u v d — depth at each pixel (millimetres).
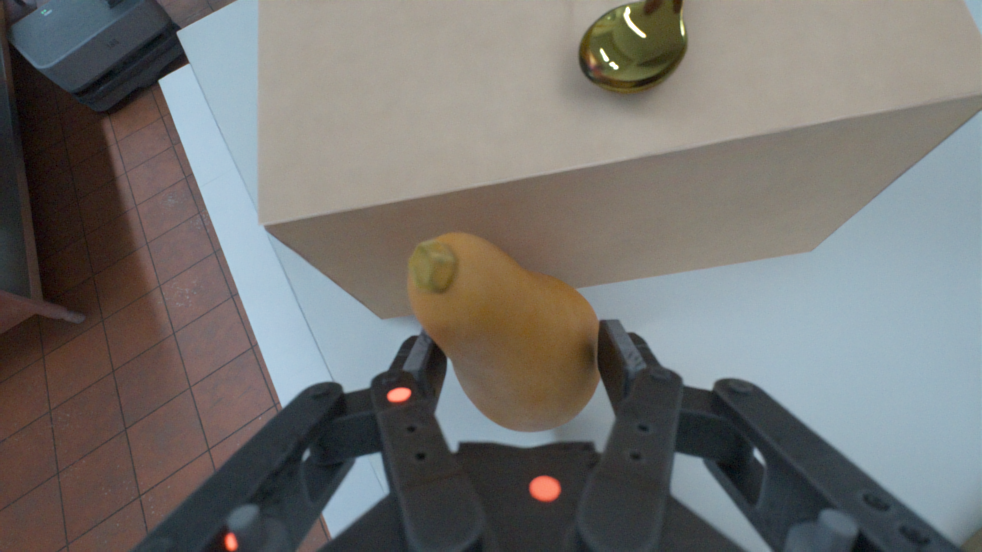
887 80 126
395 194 137
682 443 111
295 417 103
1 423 1231
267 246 268
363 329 231
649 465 77
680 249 193
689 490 178
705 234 182
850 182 158
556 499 78
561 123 135
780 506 87
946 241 205
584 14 143
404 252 167
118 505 1081
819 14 133
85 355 1287
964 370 182
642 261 201
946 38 126
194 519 76
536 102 138
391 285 193
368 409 113
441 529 63
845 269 207
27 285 1200
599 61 132
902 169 153
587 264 197
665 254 196
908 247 207
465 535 62
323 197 140
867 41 129
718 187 150
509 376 137
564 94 137
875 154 143
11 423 1226
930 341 188
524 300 122
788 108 127
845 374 188
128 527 1055
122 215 1514
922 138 138
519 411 153
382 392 112
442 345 122
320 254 161
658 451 80
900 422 177
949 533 160
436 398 142
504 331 118
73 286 1409
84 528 1070
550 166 133
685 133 130
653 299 214
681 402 111
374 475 201
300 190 141
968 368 182
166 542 70
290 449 92
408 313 228
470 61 144
